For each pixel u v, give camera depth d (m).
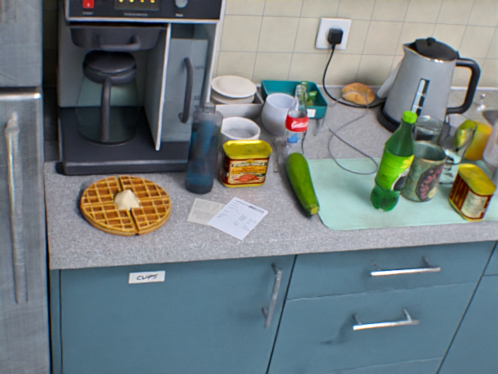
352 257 1.553
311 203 1.468
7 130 1.018
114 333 1.508
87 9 1.290
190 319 1.541
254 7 1.786
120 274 1.413
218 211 1.457
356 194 1.571
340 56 1.937
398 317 1.724
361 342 1.746
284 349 1.685
